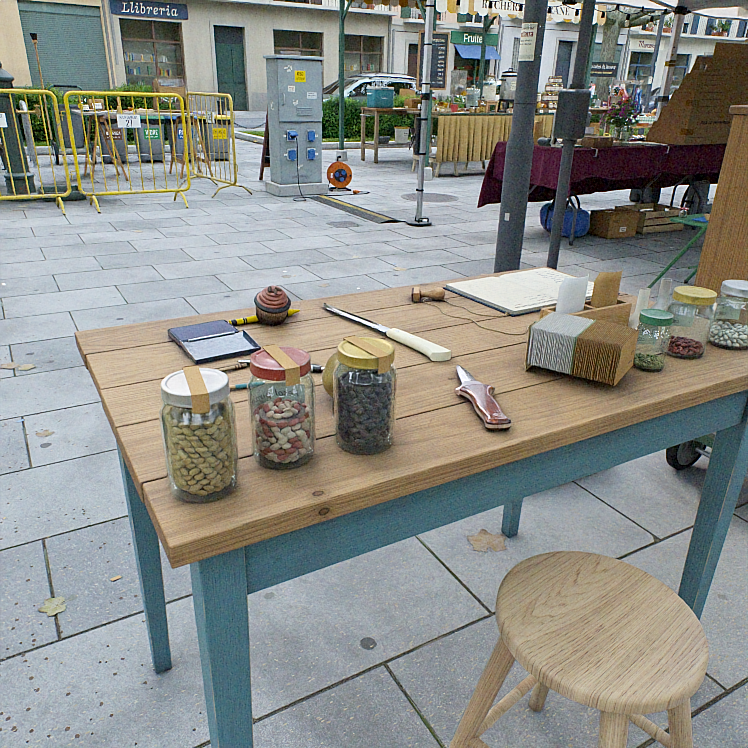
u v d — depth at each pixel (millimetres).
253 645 1465
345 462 759
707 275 1873
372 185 8163
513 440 816
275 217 6083
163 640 1364
